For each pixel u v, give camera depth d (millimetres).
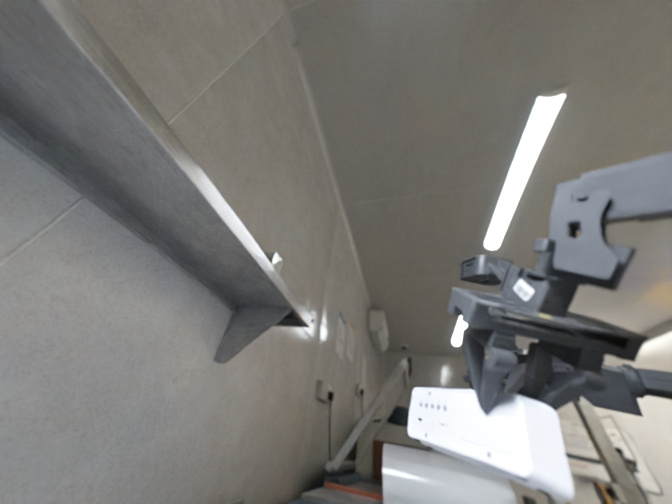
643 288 2364
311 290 1298
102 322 401
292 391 1021
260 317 672
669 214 193
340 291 1884
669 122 1346
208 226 443
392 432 1714
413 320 3566
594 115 1342
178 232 469
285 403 959
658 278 2239
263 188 895
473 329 253
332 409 1527
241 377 717
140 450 450
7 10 241
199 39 644
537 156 1527
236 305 707
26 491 332
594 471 3340
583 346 228
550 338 226
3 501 316
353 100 1408
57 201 362
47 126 328
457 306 241
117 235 427
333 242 1769
